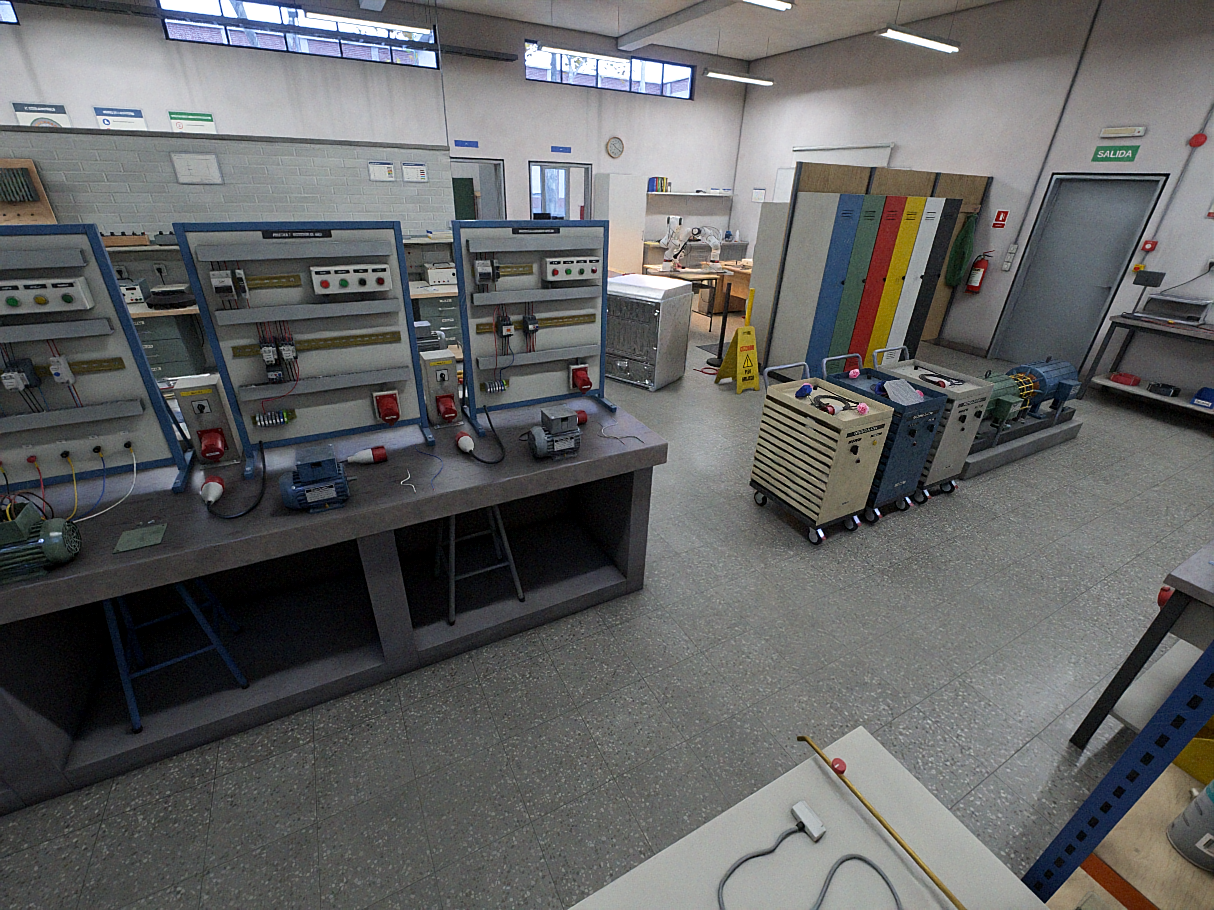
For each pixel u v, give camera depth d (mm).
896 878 798
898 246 5010
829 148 7736
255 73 6019
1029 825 1646
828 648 2279
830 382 3168
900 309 5436
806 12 6298
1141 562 2880
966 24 5956
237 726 1831
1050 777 1786
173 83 5734
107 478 1767
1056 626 2429
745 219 9612
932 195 5682
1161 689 1863
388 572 1860
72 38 5246
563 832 1598
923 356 6462
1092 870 752
